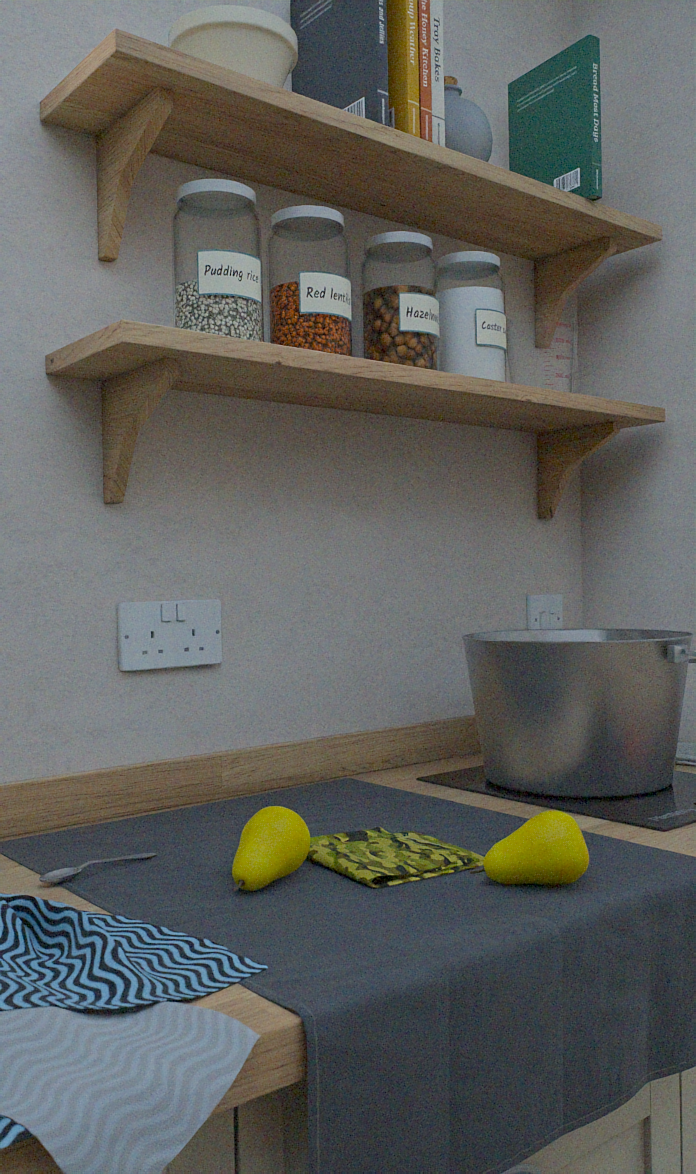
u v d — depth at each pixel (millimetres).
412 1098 702
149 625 1260
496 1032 757
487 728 1331
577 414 1551
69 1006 632
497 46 1692
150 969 732
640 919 875
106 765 1234
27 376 1173
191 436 1312
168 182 1293
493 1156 755
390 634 1531
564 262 1693
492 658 1285
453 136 1409
